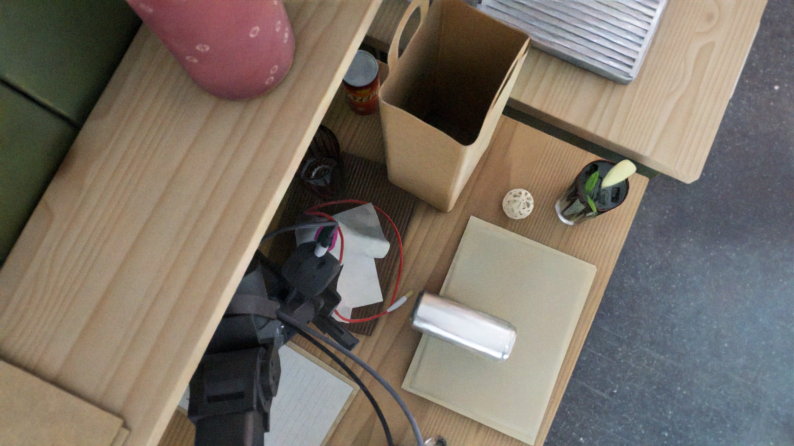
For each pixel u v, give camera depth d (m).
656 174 1.046
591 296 0.912
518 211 0.882
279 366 0.620
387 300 0.913
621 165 0.789
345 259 0.898
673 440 1.731
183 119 0.503
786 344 1.777
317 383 0.887
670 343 1.779
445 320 0.839
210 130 0.501
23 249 0.485
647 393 1.755
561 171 0.947
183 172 0.495
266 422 0.581
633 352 1.775
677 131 0.957
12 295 0.478
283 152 0.498
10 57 0.408
